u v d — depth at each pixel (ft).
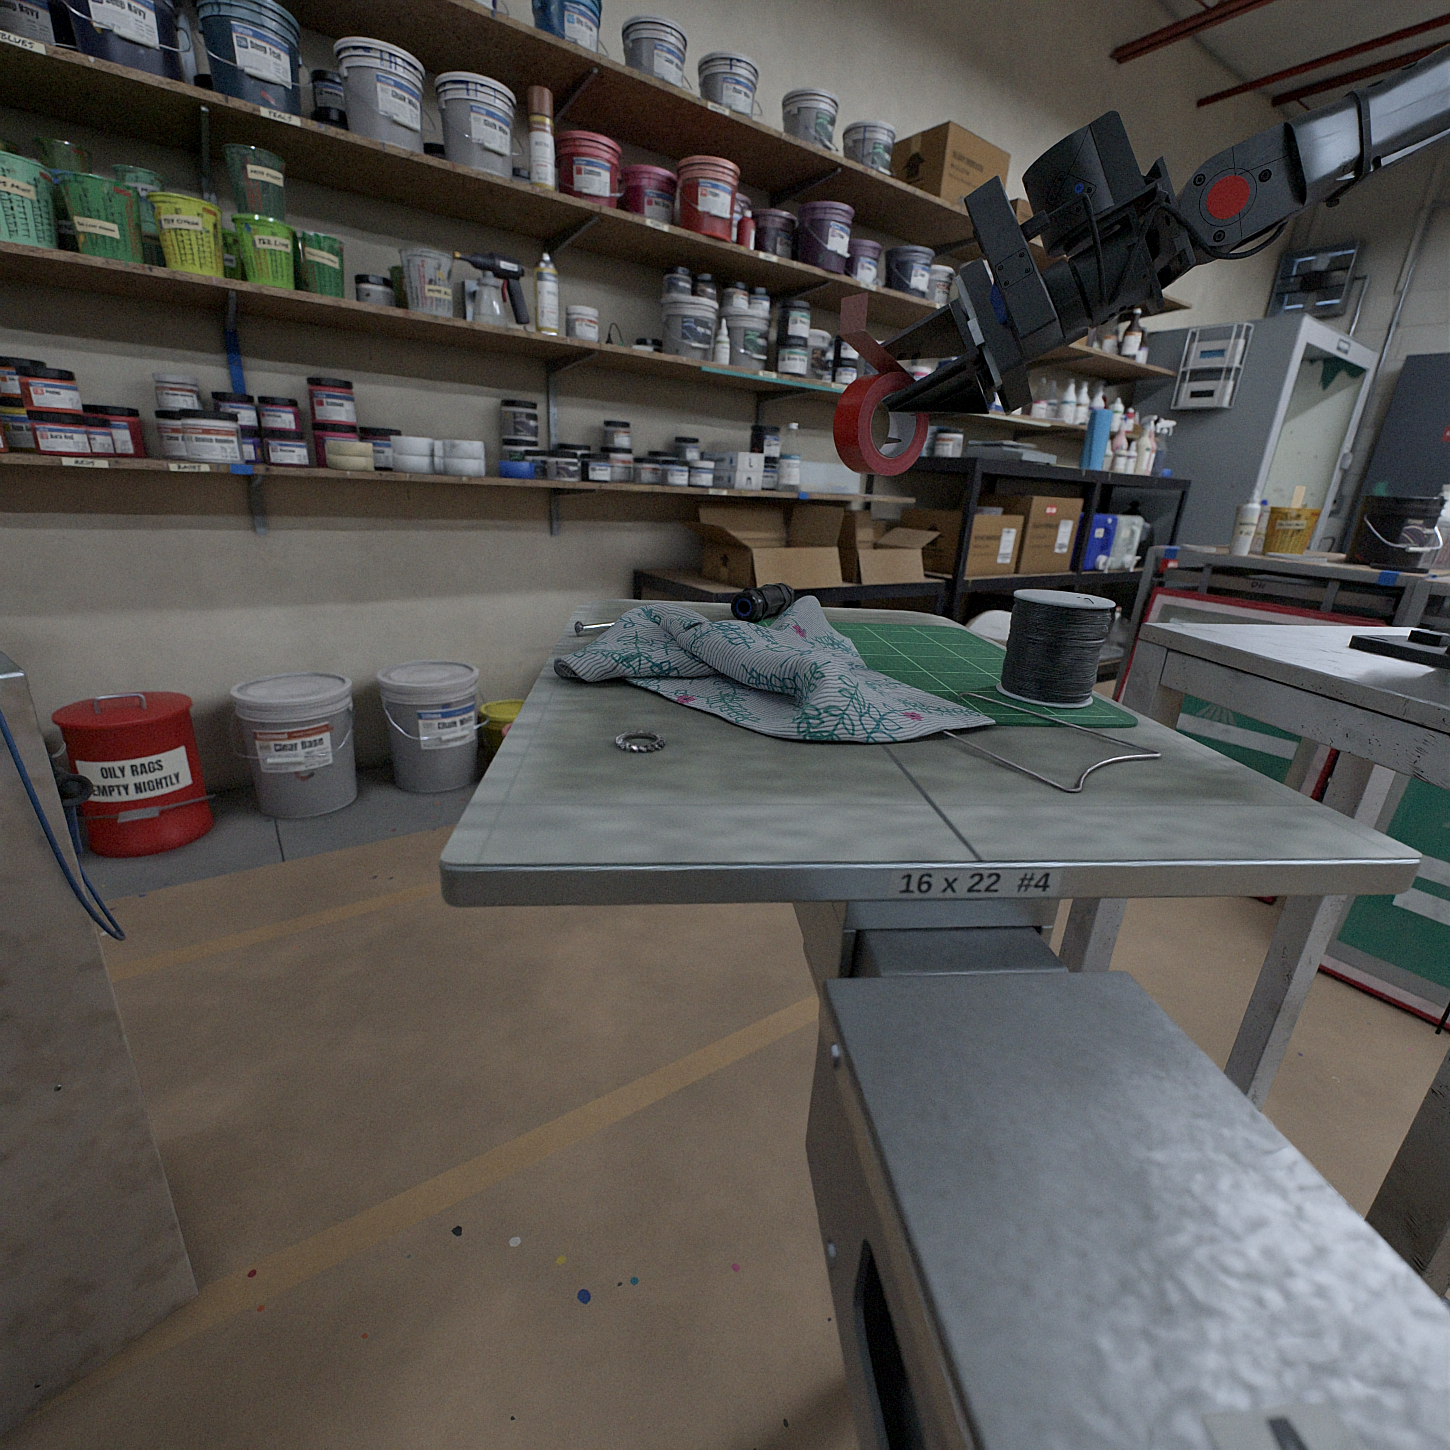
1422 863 5.122
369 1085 4.008
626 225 6.876
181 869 5.923
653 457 8.614
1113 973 0.906
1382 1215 1.598
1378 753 1.597
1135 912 6.164
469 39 5.971
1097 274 1.733
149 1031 4.280
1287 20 11.879
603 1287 3.092
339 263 5.857
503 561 8.299
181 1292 2.909
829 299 9.178
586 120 7.245
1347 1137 4.068
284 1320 2.904
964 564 10.012
